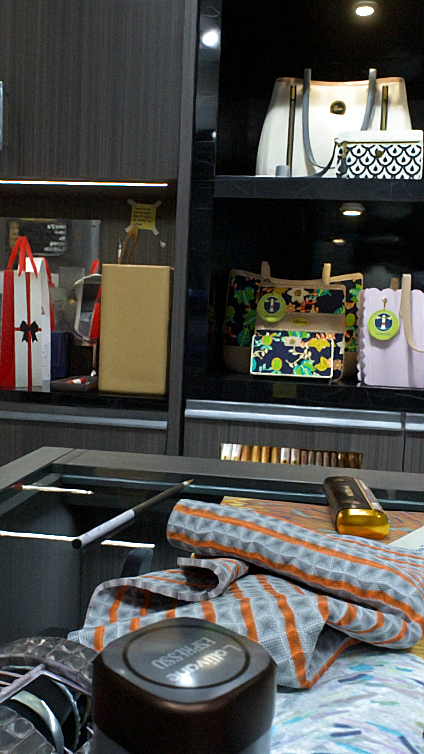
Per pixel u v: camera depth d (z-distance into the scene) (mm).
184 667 145
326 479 554
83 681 237
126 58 1690
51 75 1719
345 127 1702
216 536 340
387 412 1607
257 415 1634
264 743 147
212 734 133
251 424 1640
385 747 228
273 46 1919
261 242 2021
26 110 1735
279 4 1664
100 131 1714
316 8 1676
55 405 1714
